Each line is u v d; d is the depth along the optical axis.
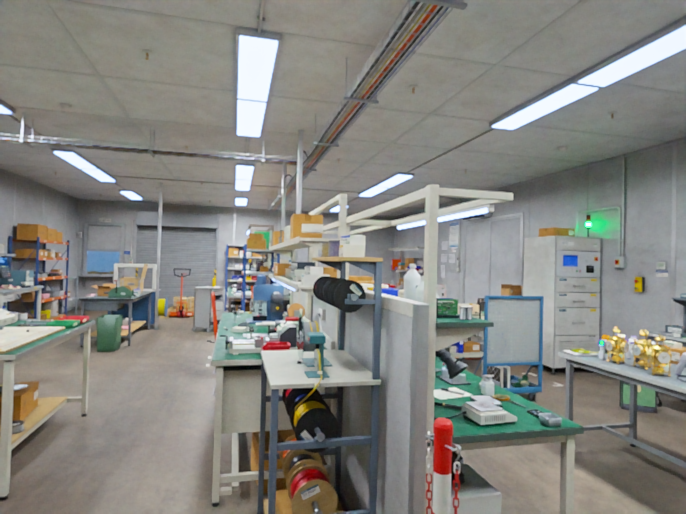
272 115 4.636
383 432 2.003
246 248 6.628
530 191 7.659
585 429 3.480
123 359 6.177
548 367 6.383
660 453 3.031
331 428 1.980
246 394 2.667
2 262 7.650
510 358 4.637
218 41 3.094
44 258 8.649
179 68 3.550
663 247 5.249
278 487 2.744
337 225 3.387
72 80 3.851
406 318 1.779
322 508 1.971
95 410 4.102
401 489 1.775
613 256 5.939
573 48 3.060
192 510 2.513
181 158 6.735
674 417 4.338
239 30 2.899
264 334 3.461
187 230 12.510
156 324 8.857
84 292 11.873
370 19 2.764
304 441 1.882
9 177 8.240
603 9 2.593
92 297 7.057
